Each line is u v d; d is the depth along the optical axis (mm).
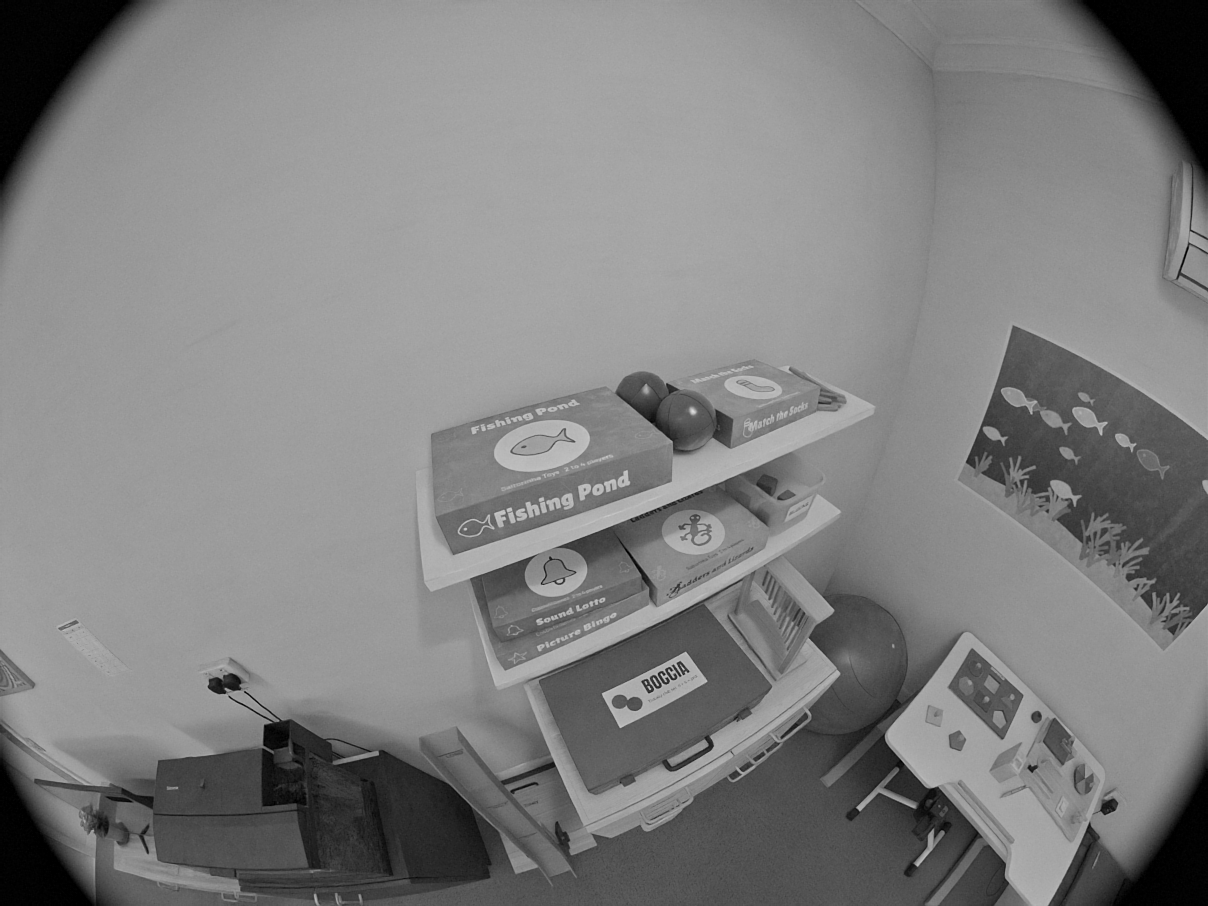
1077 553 597
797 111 472
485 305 479
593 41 315
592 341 578
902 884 675
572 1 265
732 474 505
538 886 965
